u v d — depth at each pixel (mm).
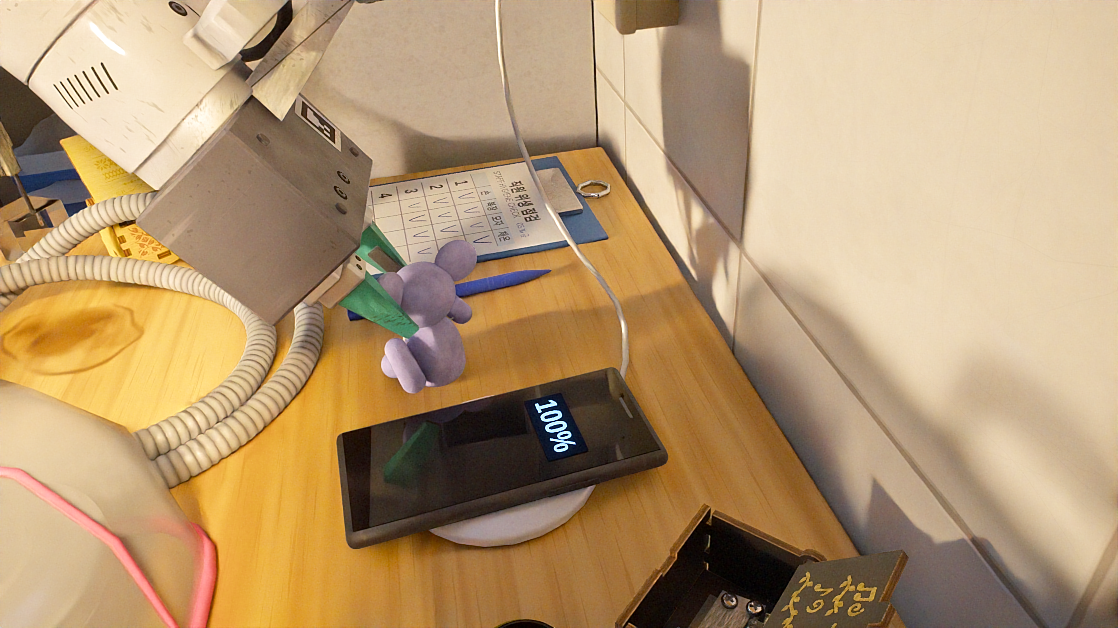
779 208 379
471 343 484
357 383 459
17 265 519
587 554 348
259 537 369
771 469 382
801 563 288
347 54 679
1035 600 241
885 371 307
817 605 259
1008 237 227
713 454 393
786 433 416
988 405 248
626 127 650
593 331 486
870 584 250
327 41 347
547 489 358
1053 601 233
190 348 501
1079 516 218
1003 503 249
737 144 419
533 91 727
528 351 473
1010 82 217
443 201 643
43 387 477
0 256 625
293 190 329
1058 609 232
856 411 336
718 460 389
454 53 695
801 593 271
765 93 374
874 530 337
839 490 364
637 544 350
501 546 355
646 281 528
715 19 421
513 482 359
